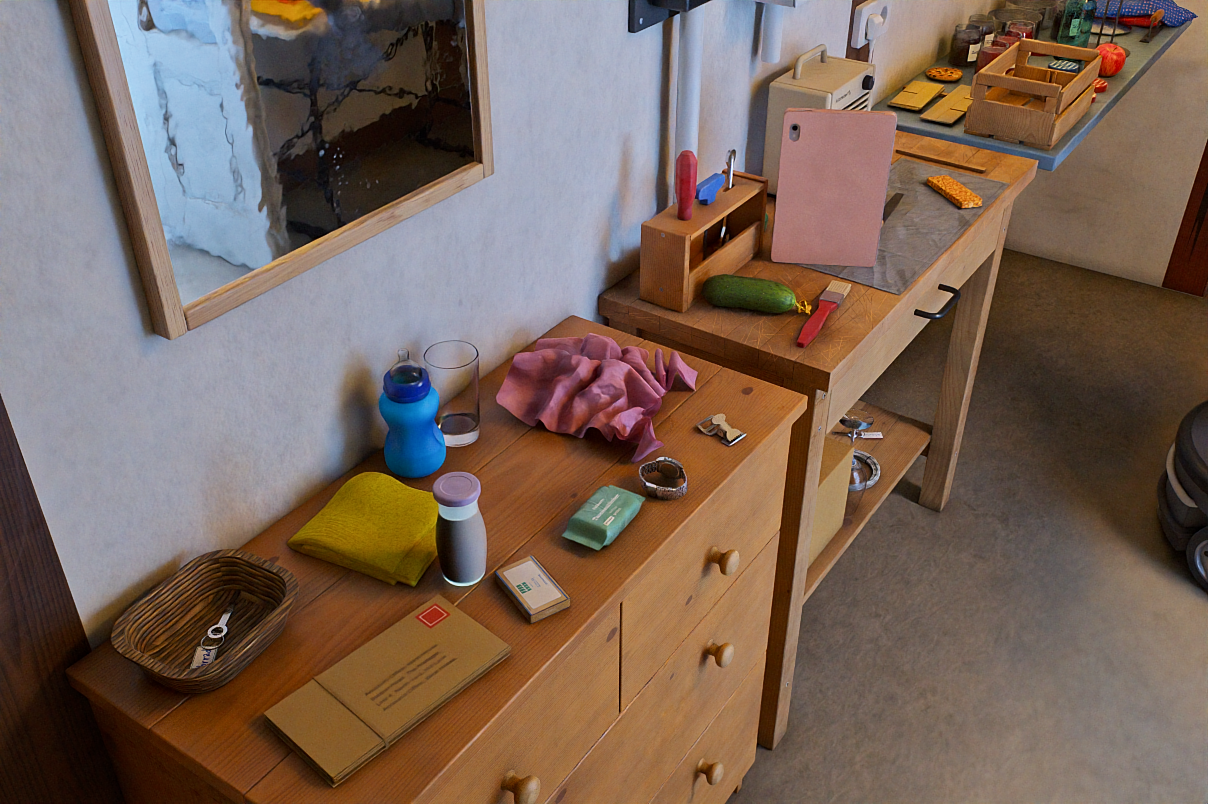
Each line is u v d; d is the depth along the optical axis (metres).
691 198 1.729
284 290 1.260
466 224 1.487
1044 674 2.287
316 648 1.197
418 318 1.467
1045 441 2.931
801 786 2.070
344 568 1.297
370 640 1.205
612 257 1.821
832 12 2.211
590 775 1.406
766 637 1.831
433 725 1.113
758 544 1.652
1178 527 2.497
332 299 1.327
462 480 1.223
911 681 2.272
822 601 2.457
